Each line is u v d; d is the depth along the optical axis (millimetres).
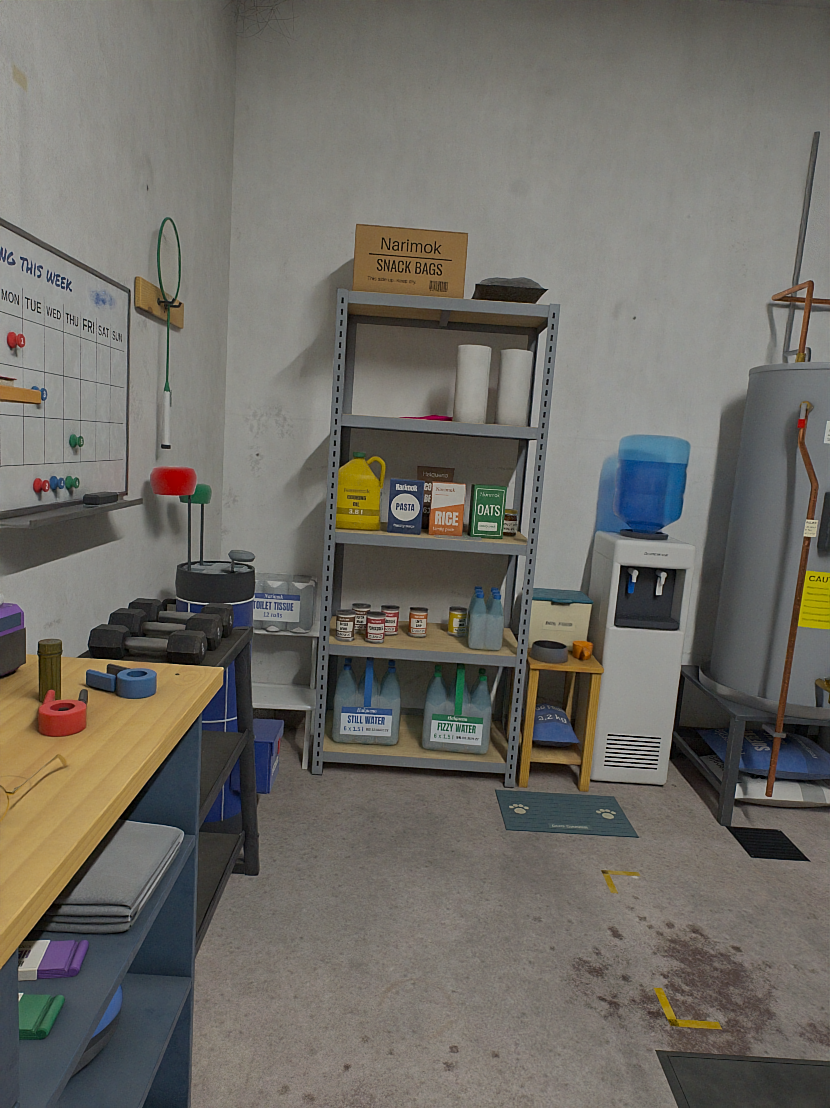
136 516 2109
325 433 3034
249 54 2823
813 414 2484
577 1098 1463
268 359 2991
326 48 2820
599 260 2931
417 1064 1517
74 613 1749
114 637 1663
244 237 2922
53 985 856
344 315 2536
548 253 2928
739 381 2999
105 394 1801
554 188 2892
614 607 2772
